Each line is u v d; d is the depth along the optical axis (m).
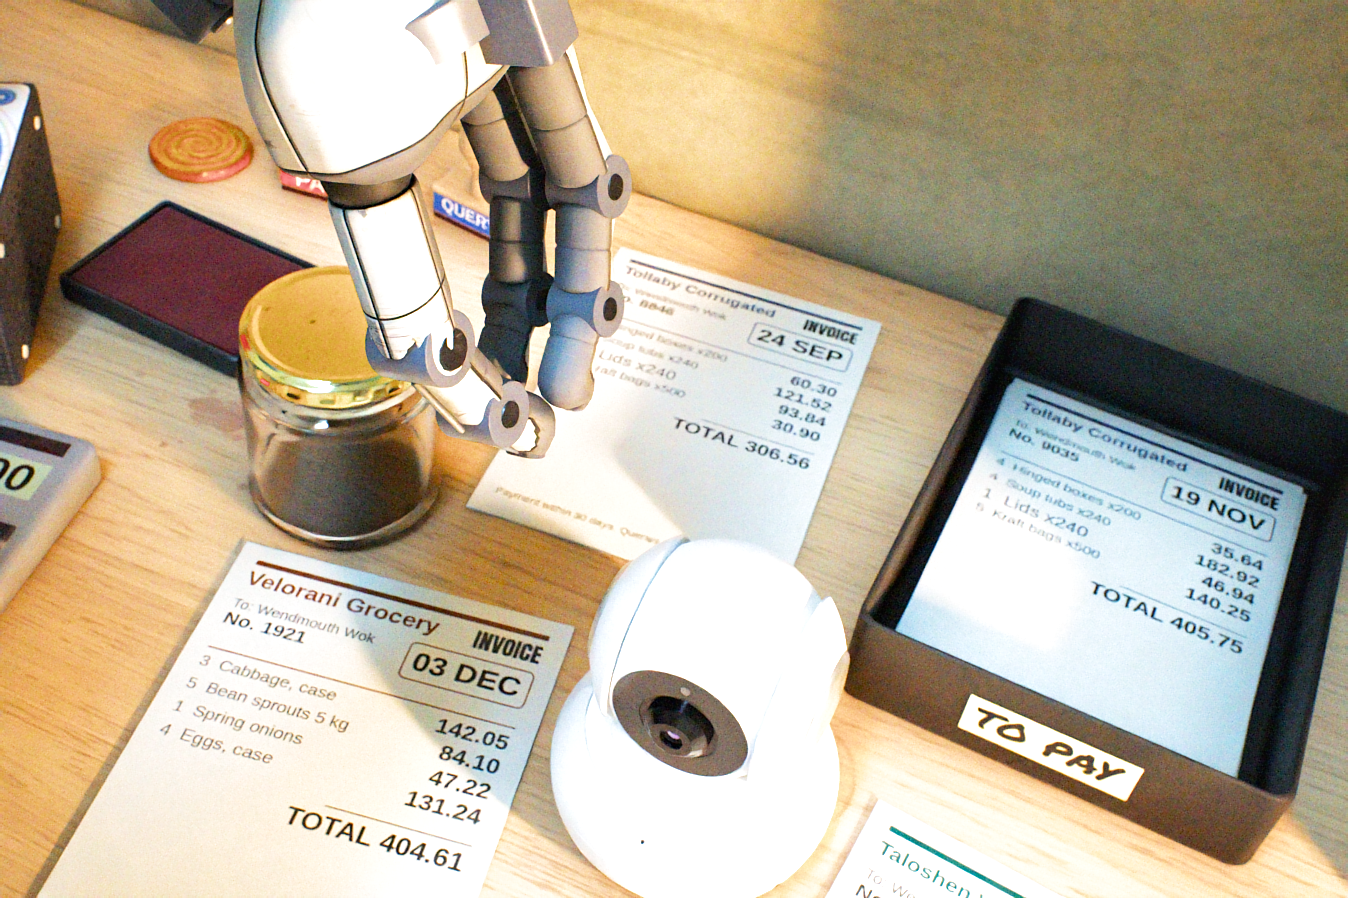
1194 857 0.608
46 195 0.775
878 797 0.612
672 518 0.704
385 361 0.389
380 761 0.597
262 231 0.822
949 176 0.802
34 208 0.749
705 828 0.543
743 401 0.765
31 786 0.575
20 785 0.575
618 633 0.515
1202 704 0.651
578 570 0.678
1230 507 0.738
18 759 0.583
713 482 0.723
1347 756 0.651
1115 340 0.763
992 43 0.747
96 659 0.618
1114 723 0.639
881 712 0.641
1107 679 0.656
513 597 0.664
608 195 0.421
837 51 0.782
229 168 0.848
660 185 0.879
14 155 0.713
